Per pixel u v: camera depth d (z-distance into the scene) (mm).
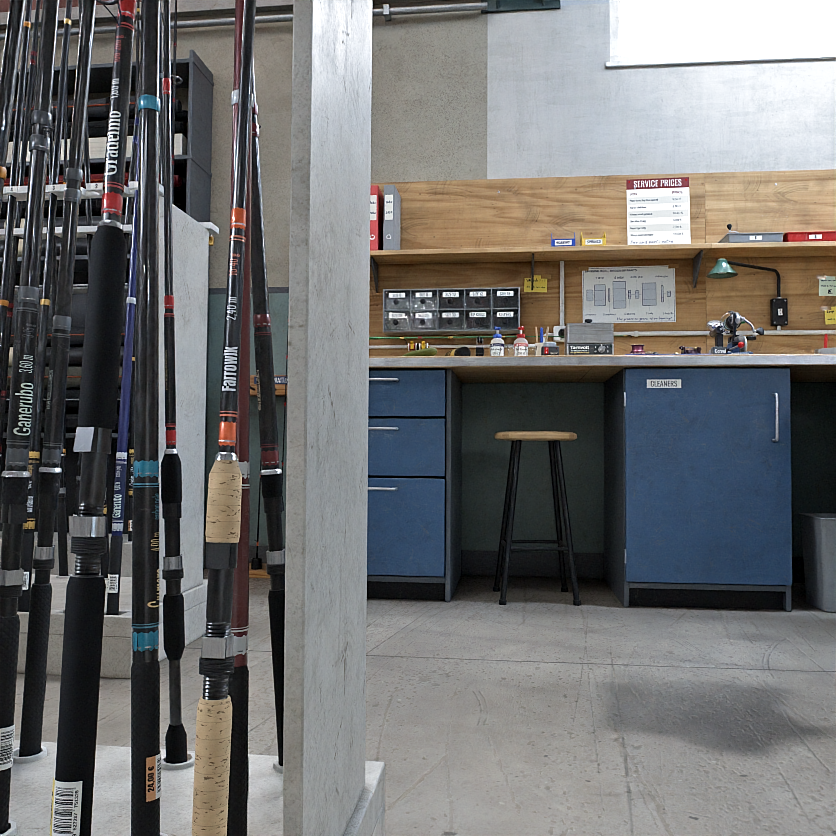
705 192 3472
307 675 696
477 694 1825
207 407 3723
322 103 746
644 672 2011
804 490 3393
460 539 3494
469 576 3509
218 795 601
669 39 3605
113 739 1523
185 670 2001
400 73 3676
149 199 859
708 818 1211
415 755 1459
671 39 3604
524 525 3528
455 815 1219
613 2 3598
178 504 1041
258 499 3676
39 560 1046
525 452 3540
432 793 1297
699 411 2815
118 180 673
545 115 3588
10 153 3626
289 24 3750
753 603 2822
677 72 3526
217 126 3772
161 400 2115
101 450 645
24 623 1957
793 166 3451
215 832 597
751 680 1942
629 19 3630
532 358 2856
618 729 1600
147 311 849
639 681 1933
